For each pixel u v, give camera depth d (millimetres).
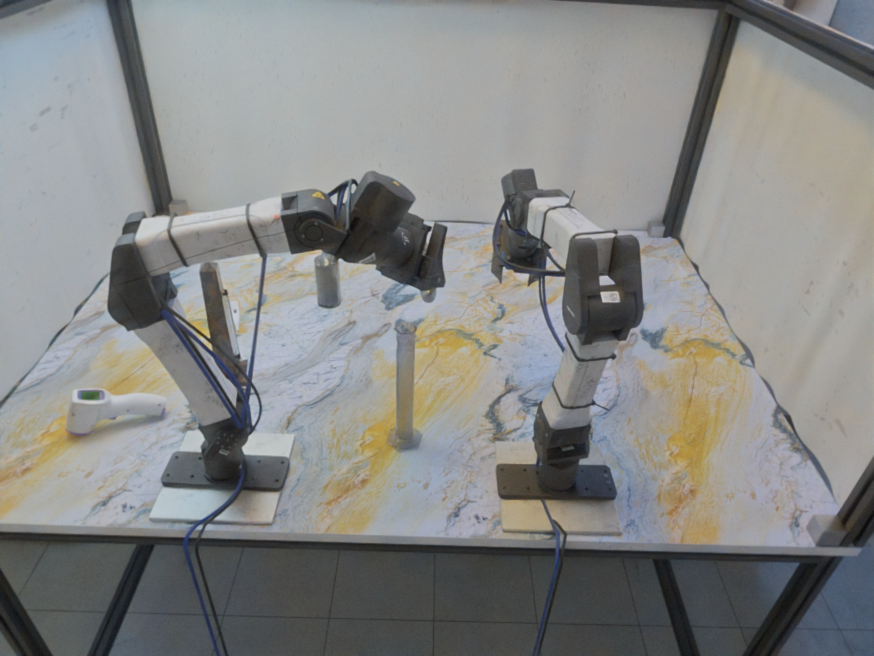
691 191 1827
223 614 1857
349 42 1630
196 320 1455
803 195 1271
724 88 1640
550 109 1724
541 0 1572
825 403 1171
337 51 1640
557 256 1777
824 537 1031
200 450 1131
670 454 1192
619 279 857
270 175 1834
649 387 1345
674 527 1059
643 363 1410
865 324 1071
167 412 1215
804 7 2141
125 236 795
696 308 1600
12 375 1245
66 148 1396
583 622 1893
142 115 1693
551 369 1377
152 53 1639
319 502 1065
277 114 1736
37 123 1289
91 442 1145
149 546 1781
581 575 2019
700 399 1322
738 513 1089
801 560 1079
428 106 1719
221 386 928
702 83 1664
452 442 1190
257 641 1799
